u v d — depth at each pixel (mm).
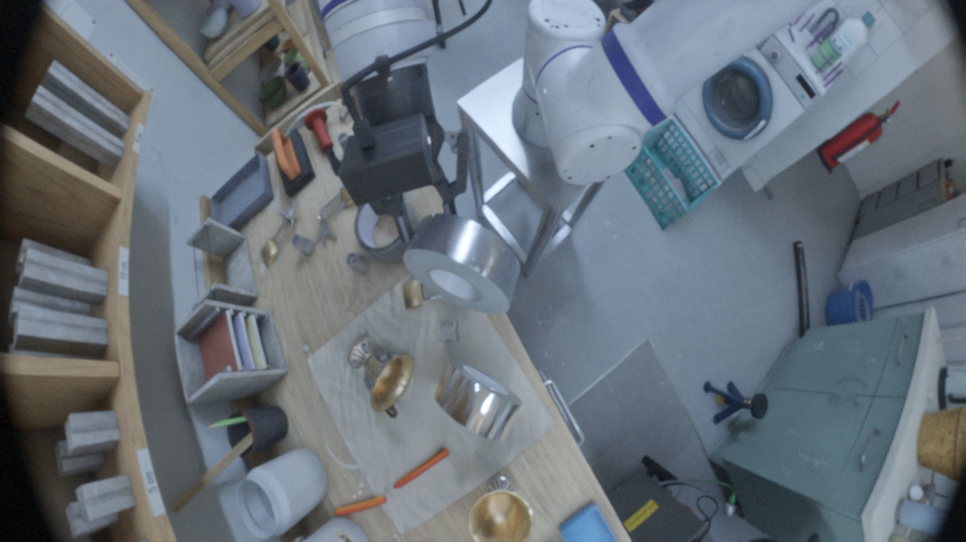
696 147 1314
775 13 183
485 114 692
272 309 461
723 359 1209
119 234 167
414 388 426
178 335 293
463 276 284
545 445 403
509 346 443
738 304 1276
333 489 382
